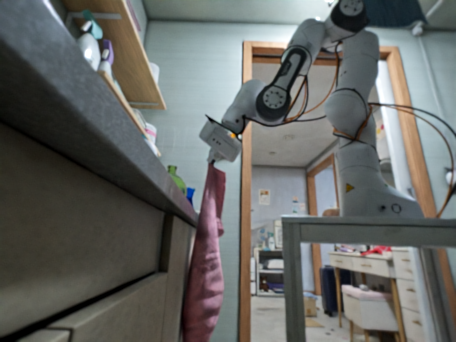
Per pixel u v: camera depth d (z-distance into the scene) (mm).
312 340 2225
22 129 130
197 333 609
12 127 128
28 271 140
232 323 1223
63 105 105
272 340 2183
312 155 4412
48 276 157
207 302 638
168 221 472
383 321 1957
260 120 805
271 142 3934
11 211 127
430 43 1783
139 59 1143
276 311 3152
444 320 719
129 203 292
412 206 646
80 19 947
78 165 185
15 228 130
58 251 166
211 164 833
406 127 1571
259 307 3315
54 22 95
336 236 544
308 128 3415
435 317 724
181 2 1695
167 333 459
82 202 192
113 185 246
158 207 415
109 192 238
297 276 537
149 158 226
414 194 1447
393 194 660
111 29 986
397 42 1785
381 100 1721
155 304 358
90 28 874
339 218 552
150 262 394
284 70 757
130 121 176
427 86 1667
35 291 146
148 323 325
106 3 878
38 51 87
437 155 1510
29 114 114
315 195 4840
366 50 791
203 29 1813
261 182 4978
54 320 201
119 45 1066
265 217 4760
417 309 1603
